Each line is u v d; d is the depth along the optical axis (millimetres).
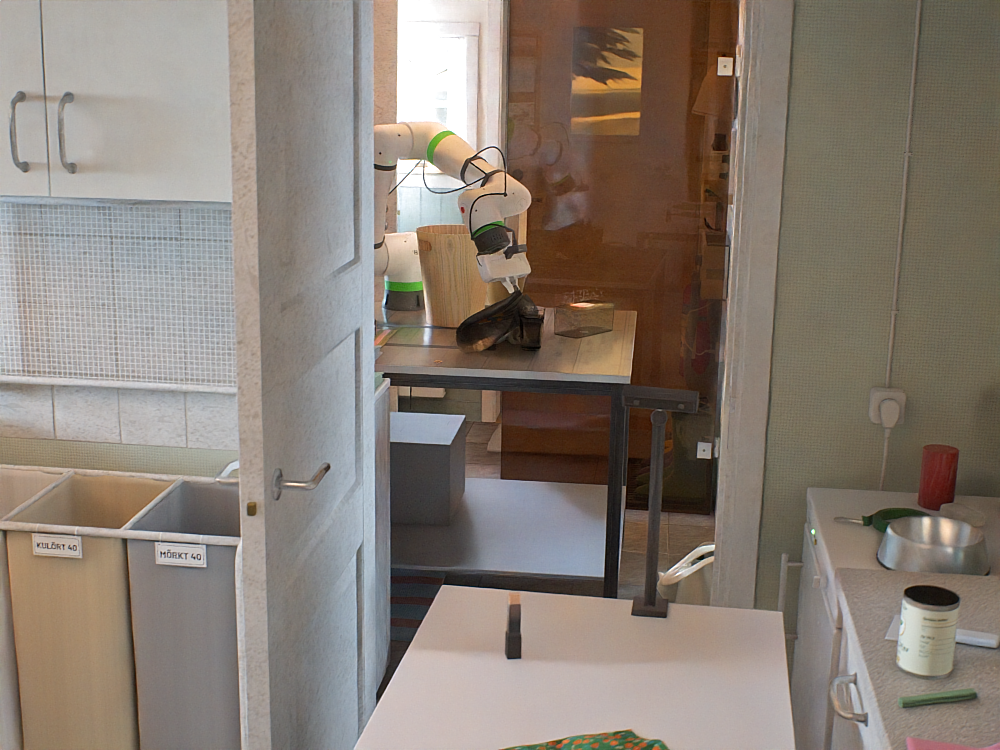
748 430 2752
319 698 2508
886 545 2301
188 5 2357
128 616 2632
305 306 2265
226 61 2372
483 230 3941
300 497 2310
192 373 2891
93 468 2974
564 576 3874
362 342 2705
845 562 2317
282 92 2090
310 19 2222
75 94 2420
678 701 1988
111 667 2629
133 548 2566
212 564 2551
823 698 2293
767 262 2668
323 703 2541
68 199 2792
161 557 2546
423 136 4240
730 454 2781
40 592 2610
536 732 1890
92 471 2904
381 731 1884
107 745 2670
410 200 6110
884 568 2292
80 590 2599
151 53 2385
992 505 2626
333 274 2476
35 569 2602
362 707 2887
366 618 2868
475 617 2271
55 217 2848
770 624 2263
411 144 4227
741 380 2740
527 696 1995
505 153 6162
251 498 2083
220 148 2410
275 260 2078
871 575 2128
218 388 2848
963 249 2627
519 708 1958
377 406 3407
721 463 2832
